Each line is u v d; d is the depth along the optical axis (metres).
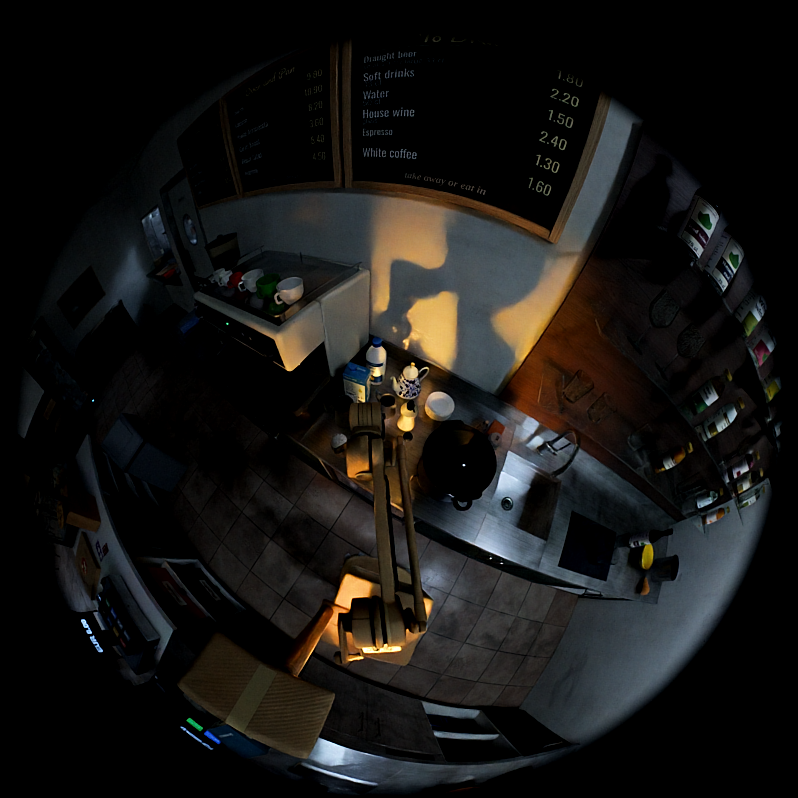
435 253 0.670
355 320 0.899
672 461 0.455
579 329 0.570
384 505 0.410
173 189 0.702
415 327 0.982
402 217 0.606
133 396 1.792
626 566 0.671
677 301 0.267
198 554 1.209
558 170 0.251
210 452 1.669
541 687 0.729
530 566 0.722
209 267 1.459
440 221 0.567
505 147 0.267
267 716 0.068
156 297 2.398
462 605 1.300
